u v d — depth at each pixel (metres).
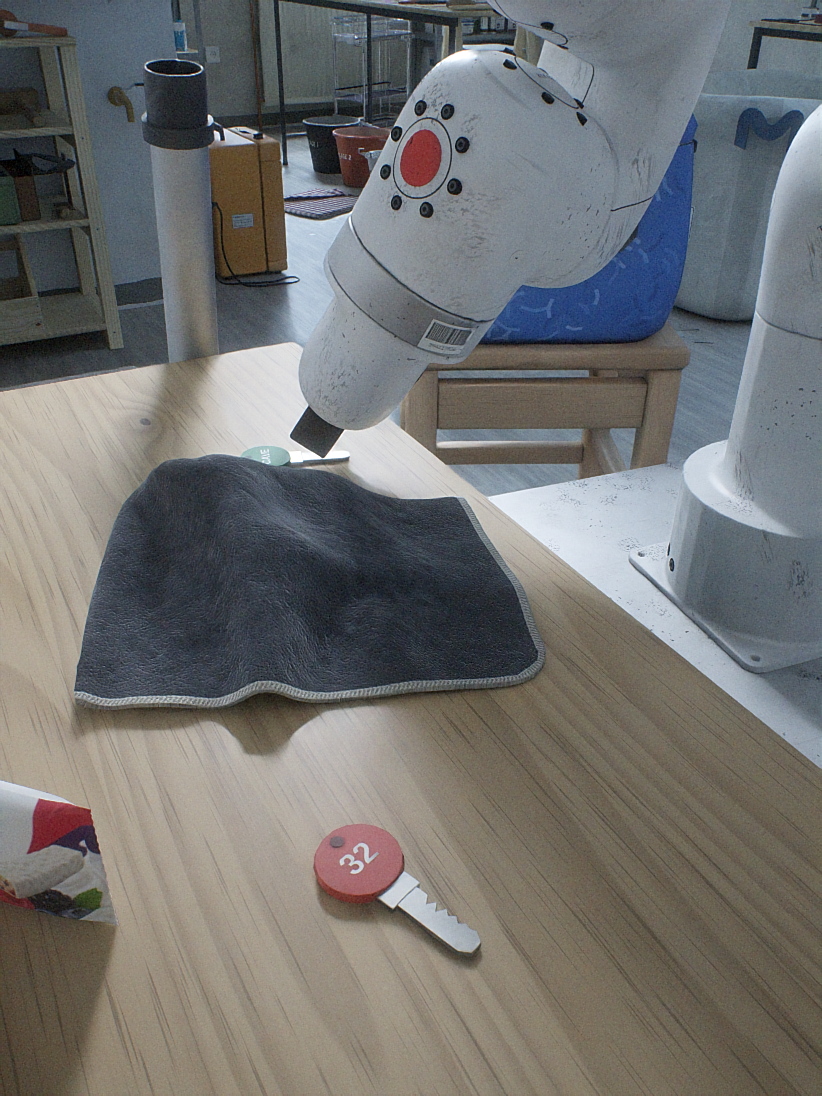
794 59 5.077
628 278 0.812
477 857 0.280
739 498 0.538
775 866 0.279
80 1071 0.227
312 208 4.216
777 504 0.526
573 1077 0.227
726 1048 0.233
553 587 0.397
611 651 0.362
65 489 0.462
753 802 0.299
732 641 0.547
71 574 0.401
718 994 0.245
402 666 0.342
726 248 2.919
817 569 0.517
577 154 0.368
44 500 0.453
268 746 0.318
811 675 0.530
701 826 0.291
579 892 0.270
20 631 0.368
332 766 0.310
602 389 0.879
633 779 0.307
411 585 0.376
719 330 3.017
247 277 3.425
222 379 0.578
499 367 0.855
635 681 0.348
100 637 0.348
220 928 0.259
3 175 2.555
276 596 0.346
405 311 0.395
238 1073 0.227
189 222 0.556
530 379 0.883
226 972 0.248
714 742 0.322
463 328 0.406
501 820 0.292
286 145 5.043
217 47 5.653
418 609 0.368
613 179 0.402
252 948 0.254
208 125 0.529
